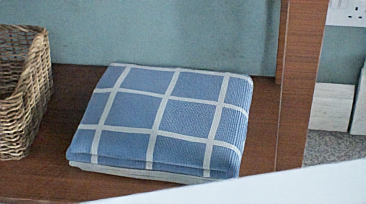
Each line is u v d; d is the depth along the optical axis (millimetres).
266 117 1352
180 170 1151
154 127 1179
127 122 1191
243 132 1204
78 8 1484
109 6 1469
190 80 1308
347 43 1452
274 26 1448
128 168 1189
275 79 1438
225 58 1525
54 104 1399
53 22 1520
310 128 1613
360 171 292
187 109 1222
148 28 1496
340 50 1467
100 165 1199
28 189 1196
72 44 1556
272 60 1511
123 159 1168
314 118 1590
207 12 1446
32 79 1256
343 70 1503
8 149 1238
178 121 1194
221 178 1141
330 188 284
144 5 1455
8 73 1432
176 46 1520
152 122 1189
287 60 877
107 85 1283
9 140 1214
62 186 1201
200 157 1130
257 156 1258
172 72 1339
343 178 289
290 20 833
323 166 295
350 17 1372
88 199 1174
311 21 830
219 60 1531
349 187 284
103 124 1193
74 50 1568
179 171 1153
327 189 283
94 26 1512
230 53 1513
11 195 1185
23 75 1194
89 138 1175
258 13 1430
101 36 1529
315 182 287
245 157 1256
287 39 854
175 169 1152
